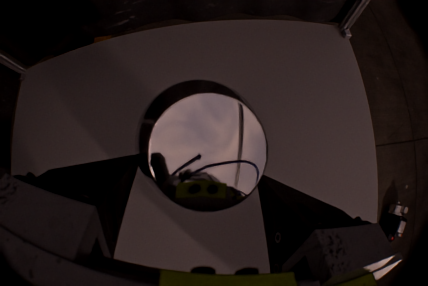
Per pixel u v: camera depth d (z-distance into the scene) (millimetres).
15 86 430
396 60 1208
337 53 378
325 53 380
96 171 82
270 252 89
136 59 410
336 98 363
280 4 366
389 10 1296
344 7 329
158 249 346
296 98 370
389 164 1095
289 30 394
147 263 342
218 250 338
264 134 69
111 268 52
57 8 299
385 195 1063
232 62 391
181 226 350
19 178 53
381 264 52
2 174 366
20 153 406
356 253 53
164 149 66
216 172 68
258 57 389
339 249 55
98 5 324
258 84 380
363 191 329
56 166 389
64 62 433
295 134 359
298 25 395
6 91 392
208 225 347
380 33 1259
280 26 397
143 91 396
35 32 328
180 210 355
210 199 68
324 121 358
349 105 358
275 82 378
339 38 384
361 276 53
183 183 67
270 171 353
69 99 412
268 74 381
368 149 341
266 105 372
